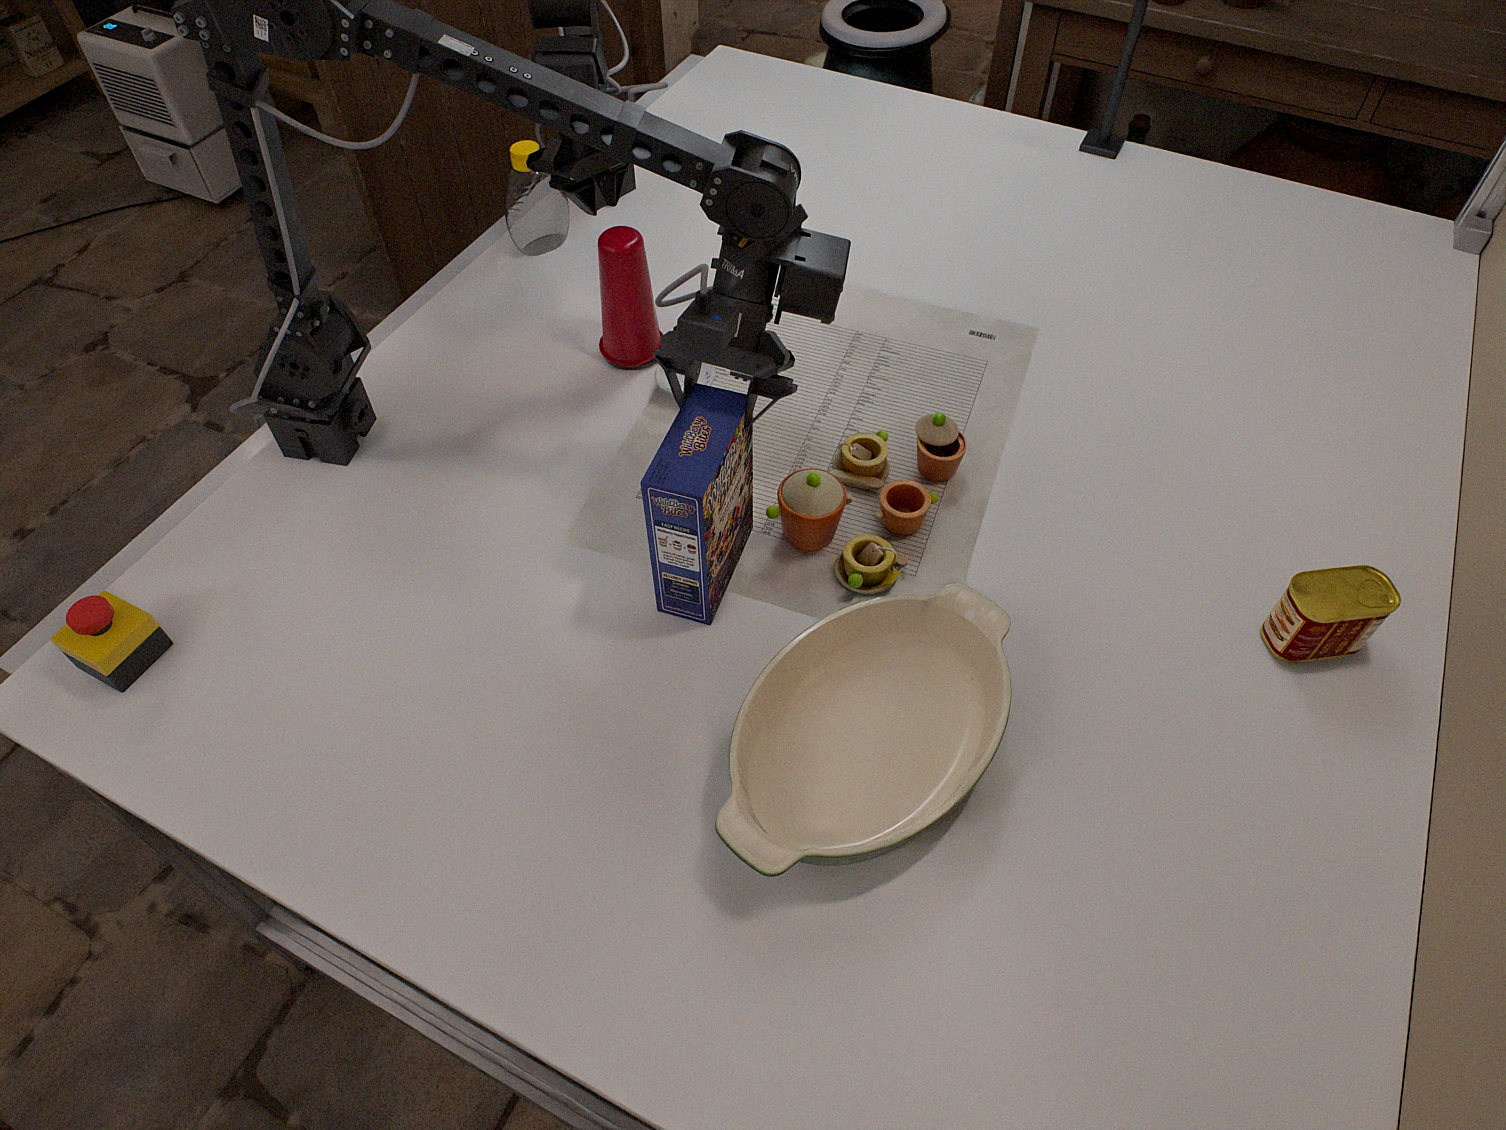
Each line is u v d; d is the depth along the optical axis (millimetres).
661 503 916
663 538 956
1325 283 1405
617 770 946
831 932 852
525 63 824
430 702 993
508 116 2721
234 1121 1495
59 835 1777
